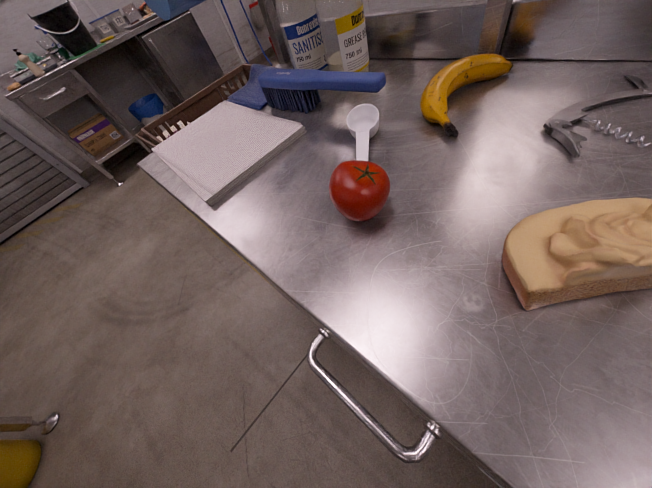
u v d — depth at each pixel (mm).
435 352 178
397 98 394
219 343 1173
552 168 241
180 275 1510
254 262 275
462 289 198
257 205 333
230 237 310
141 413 1079
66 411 1184
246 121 469
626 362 148
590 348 157
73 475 1007
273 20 575
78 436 1097
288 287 244
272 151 385
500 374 161
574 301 173
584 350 157
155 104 2496
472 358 170
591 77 300
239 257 1463
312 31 449
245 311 1236
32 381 1346
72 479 999
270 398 974
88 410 1156
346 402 247
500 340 172
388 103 392
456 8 367
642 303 163
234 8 3036
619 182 214
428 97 320
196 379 1101
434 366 174
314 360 279
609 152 234
